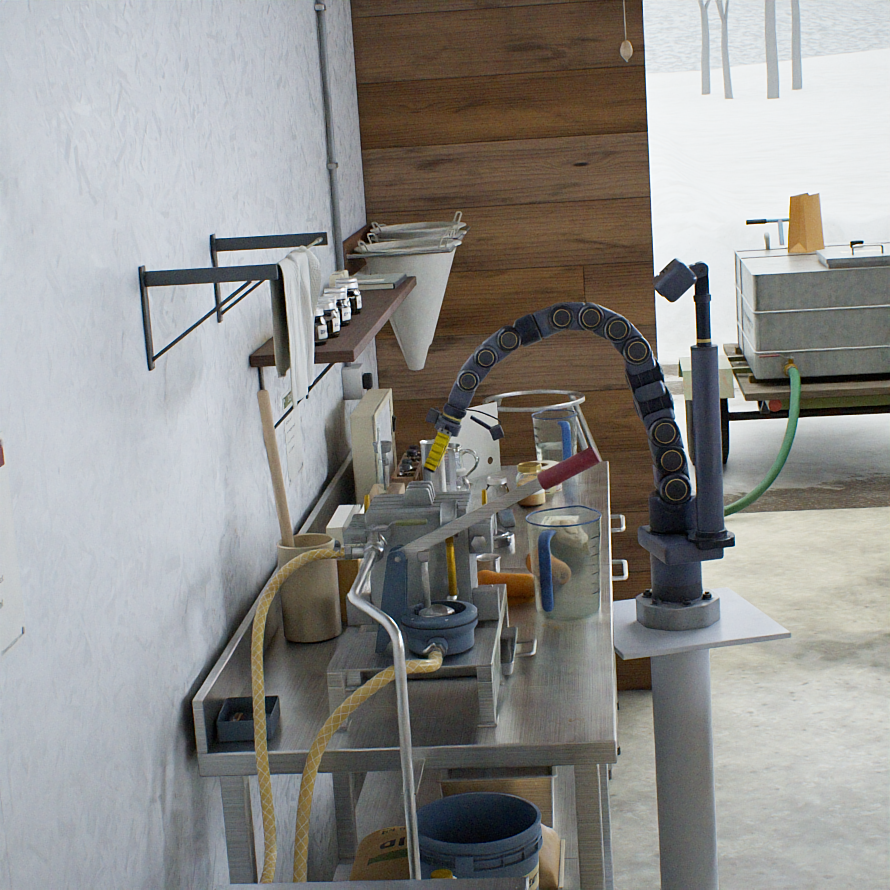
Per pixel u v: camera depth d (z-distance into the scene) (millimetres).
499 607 3212
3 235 2176
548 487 2985
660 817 3728
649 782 4985
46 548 2283
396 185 5460
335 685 2990
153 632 2782
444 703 3095
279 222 4025
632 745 5261
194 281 2798
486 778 4161
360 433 4488
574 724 2957
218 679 3038
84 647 2423
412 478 4535
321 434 4462
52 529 2310
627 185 5405
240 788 2956
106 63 2668
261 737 2782
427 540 3027
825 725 5317
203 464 3172
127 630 2637
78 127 2509
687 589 3602
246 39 3745
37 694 2221
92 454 2503
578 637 3402
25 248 2256
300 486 4132
